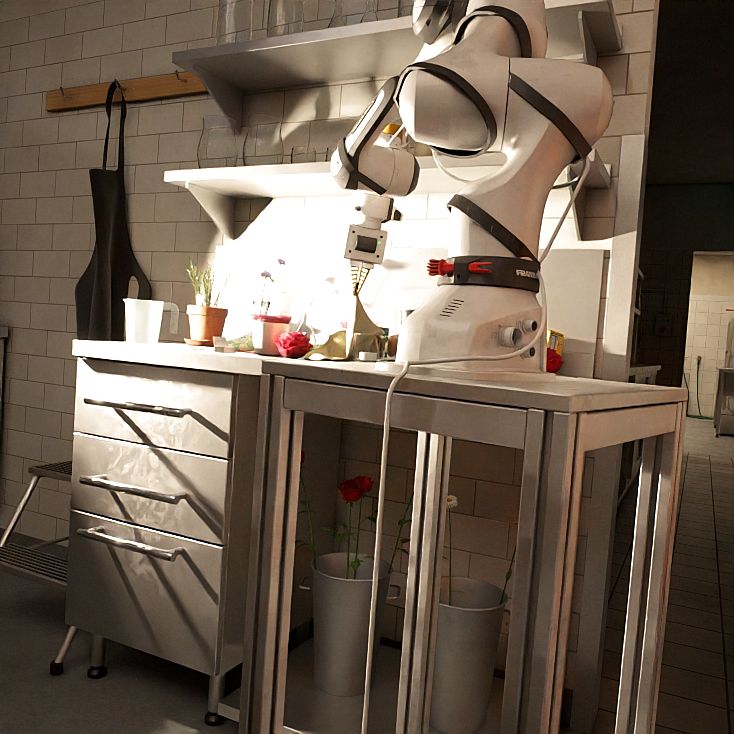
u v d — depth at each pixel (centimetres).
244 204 218.1
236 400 156.7
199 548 159.3
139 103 237.4
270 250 213.2
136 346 165.4
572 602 174.5
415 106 81.6
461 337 73.8
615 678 203.8
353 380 73.8
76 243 251.4
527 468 61.1
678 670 211.7
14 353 266.9
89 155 248.1
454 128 81.8
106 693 175.6
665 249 724.9
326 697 164.9
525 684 61.8
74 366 252.3
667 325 719.1
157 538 164.9
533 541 60.9
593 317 171.1
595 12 150.1
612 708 186.3
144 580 166.9
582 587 173.4
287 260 210.5
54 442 257.4
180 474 161.6
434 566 111.3
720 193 701.3
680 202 718.0
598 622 171.6
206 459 158.1
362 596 162.8
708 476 574.6
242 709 84.5
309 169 177.2
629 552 336.3
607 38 162.2
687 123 532.3
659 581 87.2
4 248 269.1
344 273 201.9
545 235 176.7
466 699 151.9
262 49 183.6
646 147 172.0
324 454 195.4
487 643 151.7
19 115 264.7
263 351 163.0
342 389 75.1
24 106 263.4
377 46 176.5
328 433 196.5
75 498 177.1
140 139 237.3
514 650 61.7
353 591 162.2
